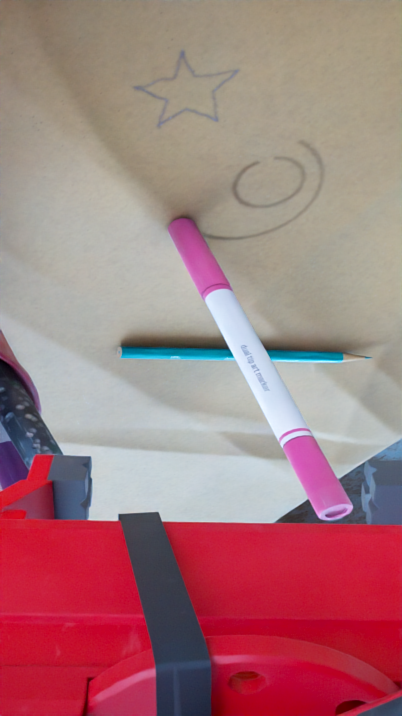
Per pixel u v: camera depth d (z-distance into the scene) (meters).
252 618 0.202
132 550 0.215
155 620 0.183
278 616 0.202
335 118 0.438
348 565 0.218
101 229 0.457
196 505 0.675
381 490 0.268
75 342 0.514
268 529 0.231
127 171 0.434
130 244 0.469
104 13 0.372
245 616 0.202
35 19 0.367
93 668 0.187
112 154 0.424
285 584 0.212
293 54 0.407
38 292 0.479
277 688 0.175
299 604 0.206
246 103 0.420
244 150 0.440
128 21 0.377
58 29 0.372
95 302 0.494
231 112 0.422
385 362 0.596
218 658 0.173
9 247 0.452
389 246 0.514
